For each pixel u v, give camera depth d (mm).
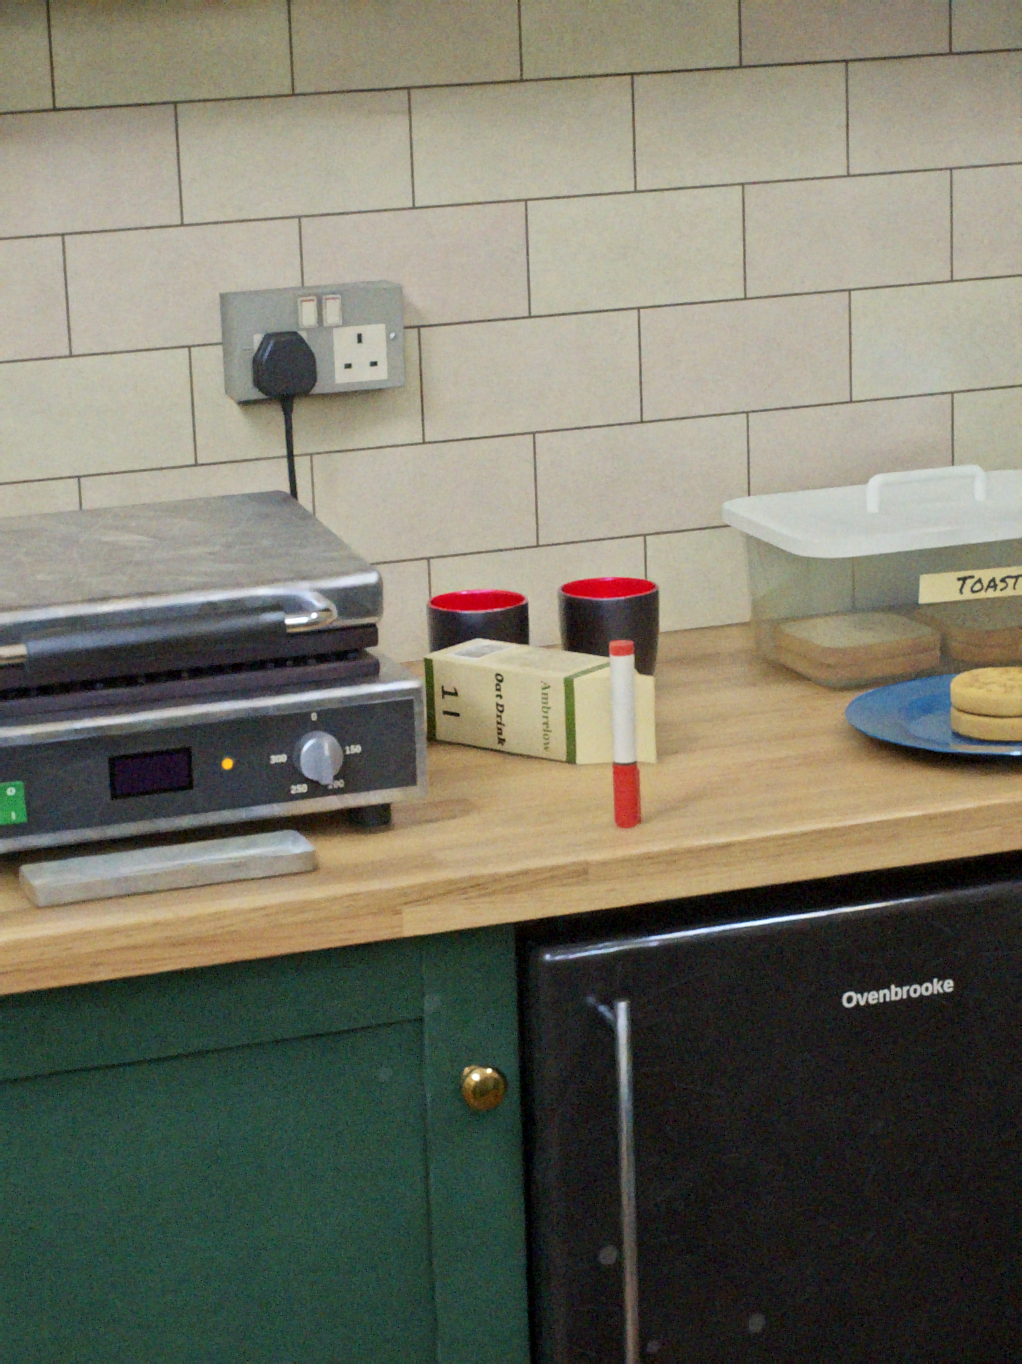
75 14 2843
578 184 3018
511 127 2987
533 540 3075
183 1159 2474
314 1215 2517
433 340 3005
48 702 2469
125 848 2538
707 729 2805
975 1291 2662
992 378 3192
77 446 2920
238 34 2891
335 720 2514
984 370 3187
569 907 2479
